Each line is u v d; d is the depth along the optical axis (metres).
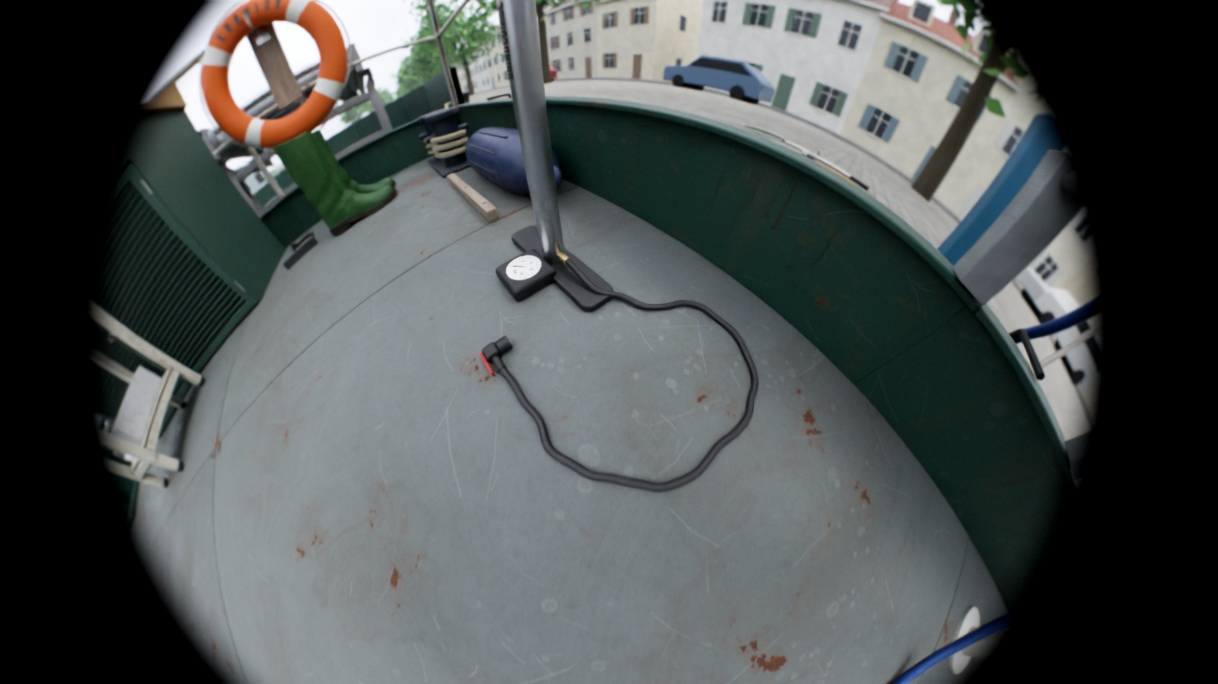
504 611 0.139
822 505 0.173
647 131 0.313
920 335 0.141
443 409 0.253
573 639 0.126
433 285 0.369
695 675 0.094
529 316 0.325
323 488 0.179
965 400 0.095
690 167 0.302
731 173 0.260
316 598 0.093
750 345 0.292
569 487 0.211
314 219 0.683
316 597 0.094
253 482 0.147
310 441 0.210
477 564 0.164
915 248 0.111
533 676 0.099
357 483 0.192
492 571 0.161
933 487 0.132
